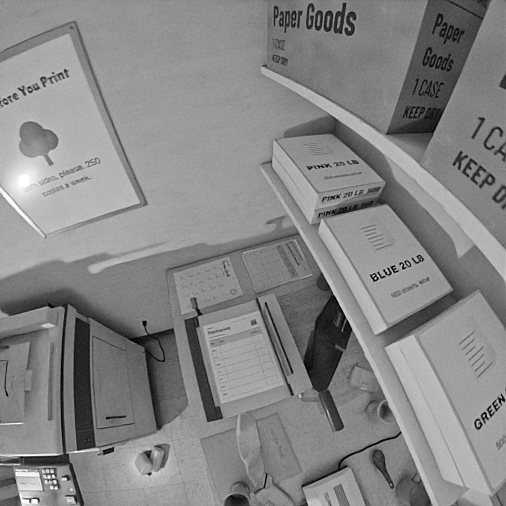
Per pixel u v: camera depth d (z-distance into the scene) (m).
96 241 0.773
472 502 0.312
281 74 0.412
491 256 0.140
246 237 1.049
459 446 0.196
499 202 0.125
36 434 0.489
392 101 0.203
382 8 0.153
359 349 0.786
